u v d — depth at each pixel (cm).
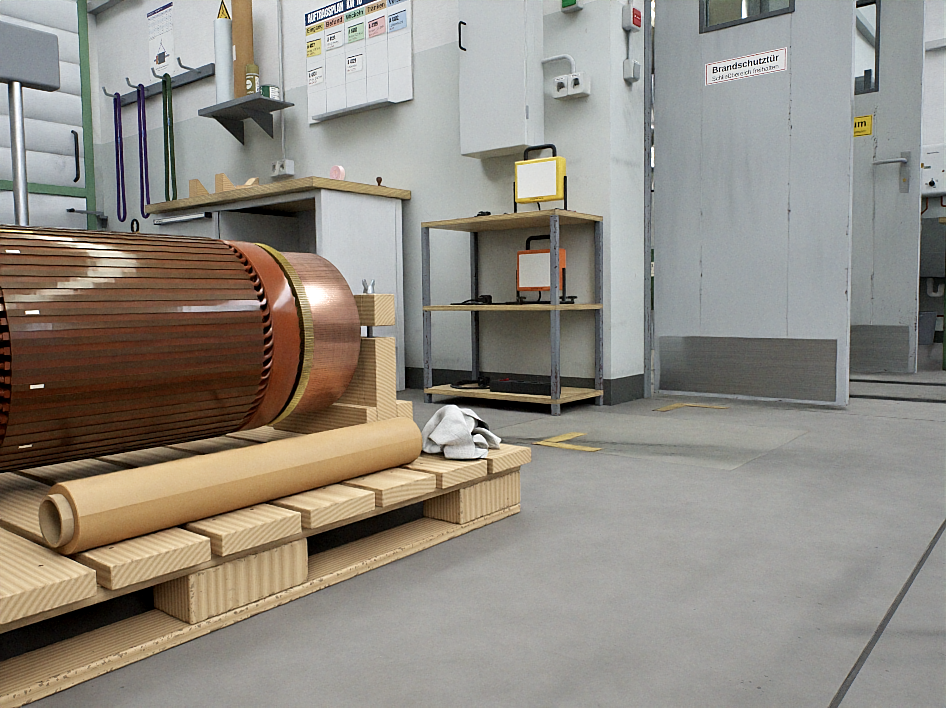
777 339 280.3
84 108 505.4
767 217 280.1
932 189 603.0
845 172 262.8
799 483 165.0
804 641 89.8
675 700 77.1
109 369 106.2
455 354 333.8
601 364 286.7
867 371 401.0
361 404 153.2
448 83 327.3
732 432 227.6
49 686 79.4
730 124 286.5
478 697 78.2
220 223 350.9
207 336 117.6
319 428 157.6
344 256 317.0
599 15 280.6
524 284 281.9
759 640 90.2
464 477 127.9
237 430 136.1
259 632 94.3
